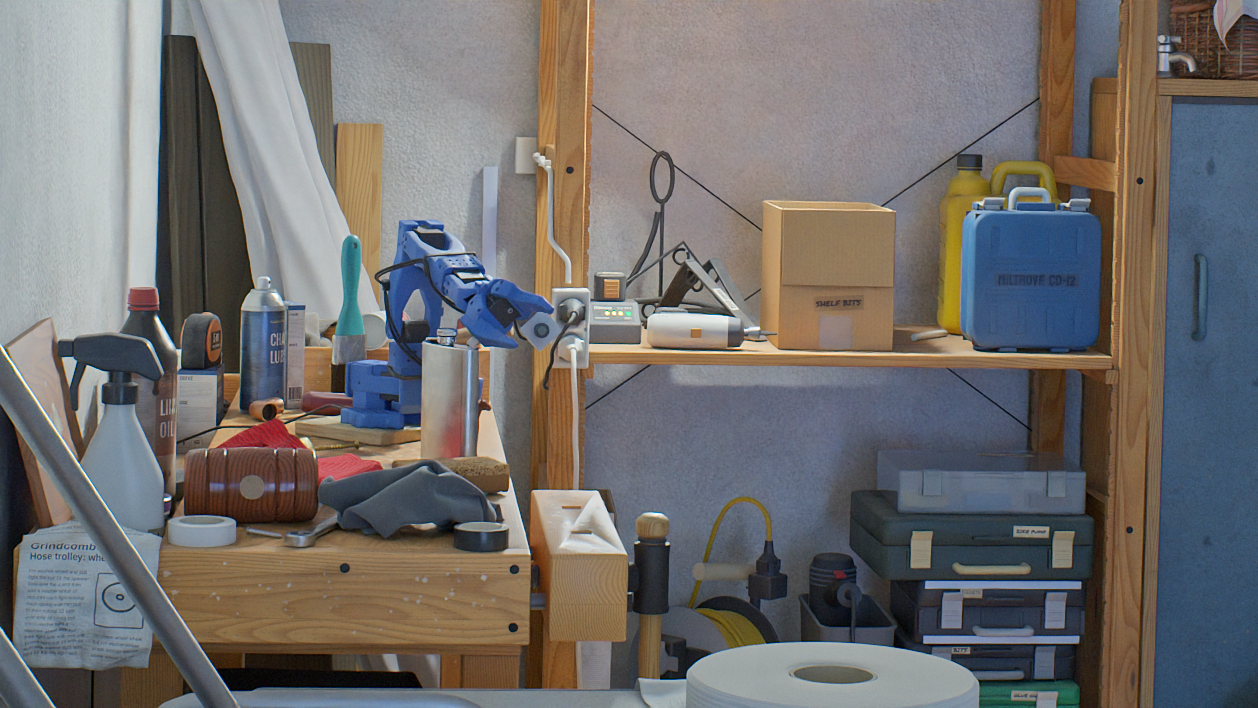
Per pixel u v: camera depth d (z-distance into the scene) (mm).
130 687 2421
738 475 4240
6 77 2384
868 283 3767
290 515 2445
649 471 4227
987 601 3837
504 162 4198
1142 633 3897
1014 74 4272
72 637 2284
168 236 4108
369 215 4154
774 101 4234
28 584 2278
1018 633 3808
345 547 2344
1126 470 3766
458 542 2348
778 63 4234
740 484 4241
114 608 2289
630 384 4222
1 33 2357
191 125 3943
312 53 4124
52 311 2763
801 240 3765
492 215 4170
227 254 3965
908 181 4257
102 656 2285
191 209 3926
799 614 4255
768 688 1931
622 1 4210
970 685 1954
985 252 3787
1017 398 4280
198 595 2307
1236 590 3915
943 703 1904
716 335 3726
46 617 2277
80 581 2288
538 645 4159
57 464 1726
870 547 3882
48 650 2282
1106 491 3785
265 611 2313
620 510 4224
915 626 3839
